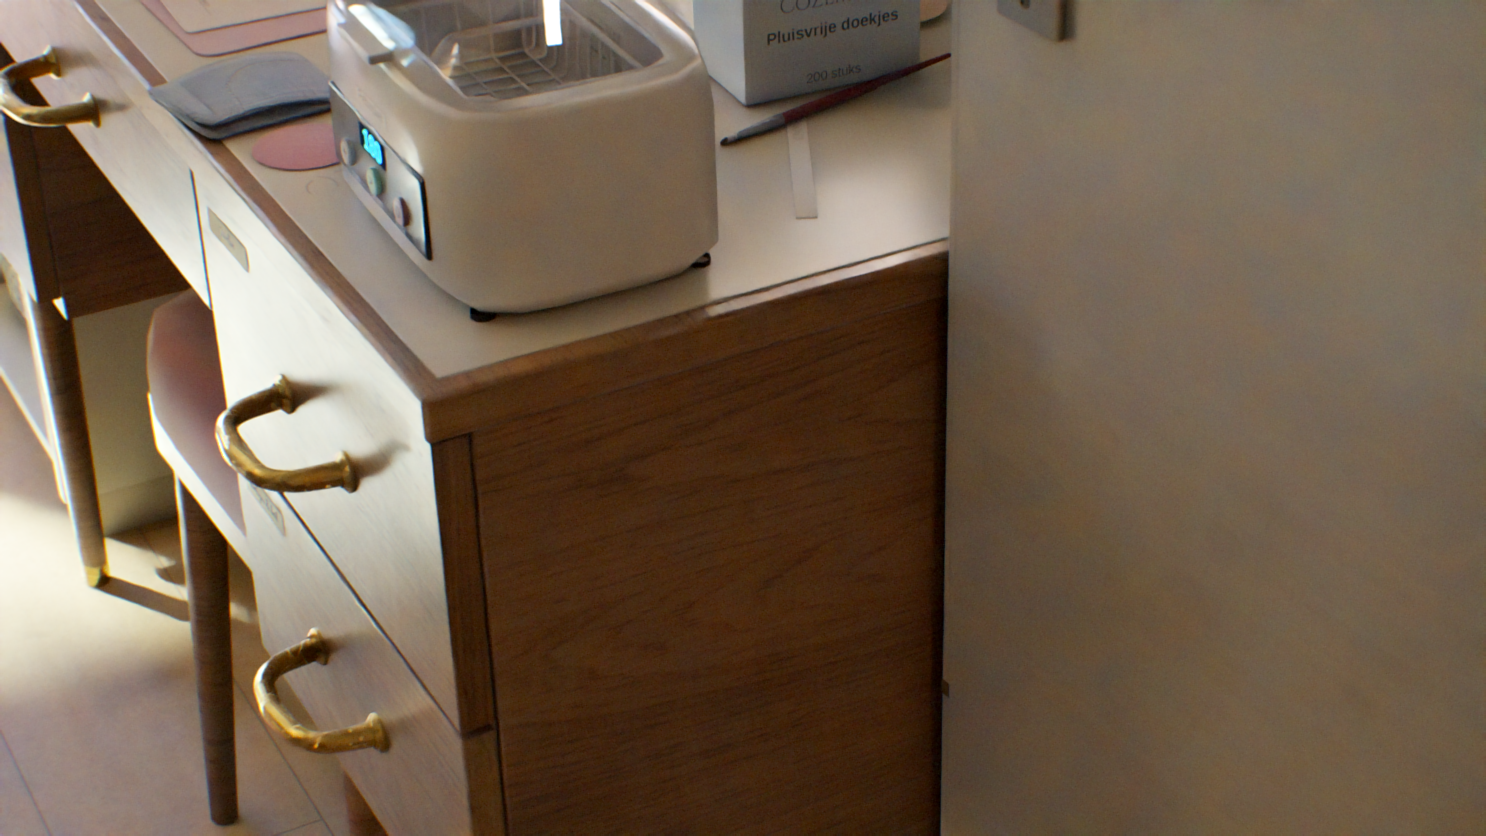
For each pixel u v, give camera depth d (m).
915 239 1.182
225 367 1.388
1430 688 0.967
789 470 1.188
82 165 1.828
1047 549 1.165
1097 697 1.165
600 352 1.105
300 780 2.074
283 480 1.208
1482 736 0.950
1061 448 1.131
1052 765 1.216
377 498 1.186
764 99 1.316
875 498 1.221
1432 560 0.945
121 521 2.394
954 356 1.184
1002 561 1.201
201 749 2.113
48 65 1.569
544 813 1.207
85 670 2.212
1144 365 1.061
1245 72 0.955
